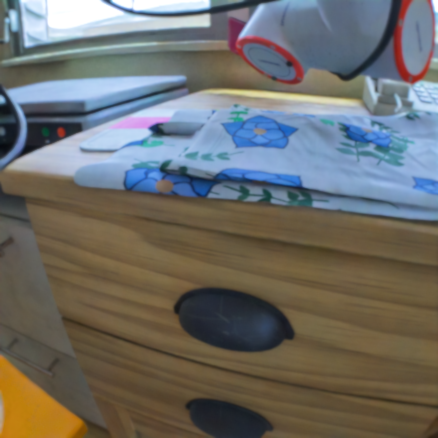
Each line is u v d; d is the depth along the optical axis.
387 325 0.229
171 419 0.391
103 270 0.297
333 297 0.233
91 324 0.345
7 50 0.912
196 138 0.286
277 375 0.289
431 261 0.183
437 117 0.331
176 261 0.264
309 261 0.227
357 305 0.230
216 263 0.252
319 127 0.293
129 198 0.233
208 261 0.254
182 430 0.398
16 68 0.946
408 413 0.264
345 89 0.702
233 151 0.262
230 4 0.223
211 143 0.275
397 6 0.147
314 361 0.267
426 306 0.212
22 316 0.595
